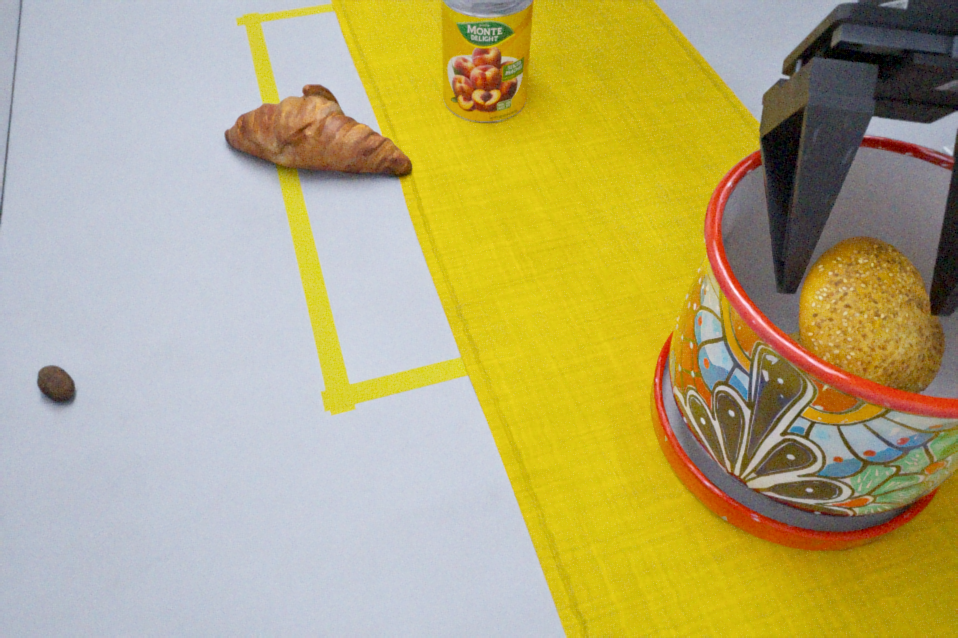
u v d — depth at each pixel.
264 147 0.609
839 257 0.333
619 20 0.777
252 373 0.504
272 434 0.476
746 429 0.383
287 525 0.440
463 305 0.541
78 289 0.546
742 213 0.415
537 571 0.425
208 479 0.457
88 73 0.707
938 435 0.336
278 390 0.496
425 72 0.715
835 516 0.404
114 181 0.617
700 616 0.411
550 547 0.433
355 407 0.489
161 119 0.667
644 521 0.443
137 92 0.691
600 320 0.535
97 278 0.553
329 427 0.480
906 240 0.440
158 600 0.412
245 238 0.580
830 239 0.464
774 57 0.743
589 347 0.520
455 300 0.544
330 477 0.459
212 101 0.684
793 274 0.341
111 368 0.505
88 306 0.537
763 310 0.506
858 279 0.324
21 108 0.673
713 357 0.385
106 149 0.641
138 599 0.412
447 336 0.526
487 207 0.604
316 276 0.557
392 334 0.526
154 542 0.432
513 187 0.619
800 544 0.426
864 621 0.410
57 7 0.776
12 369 0.503
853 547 0.431
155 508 0.445
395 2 0.790
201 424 0.480
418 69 0.718
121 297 0.542
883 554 0.433
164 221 0.590
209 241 0.578
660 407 0.464
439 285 0.553
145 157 0.636
